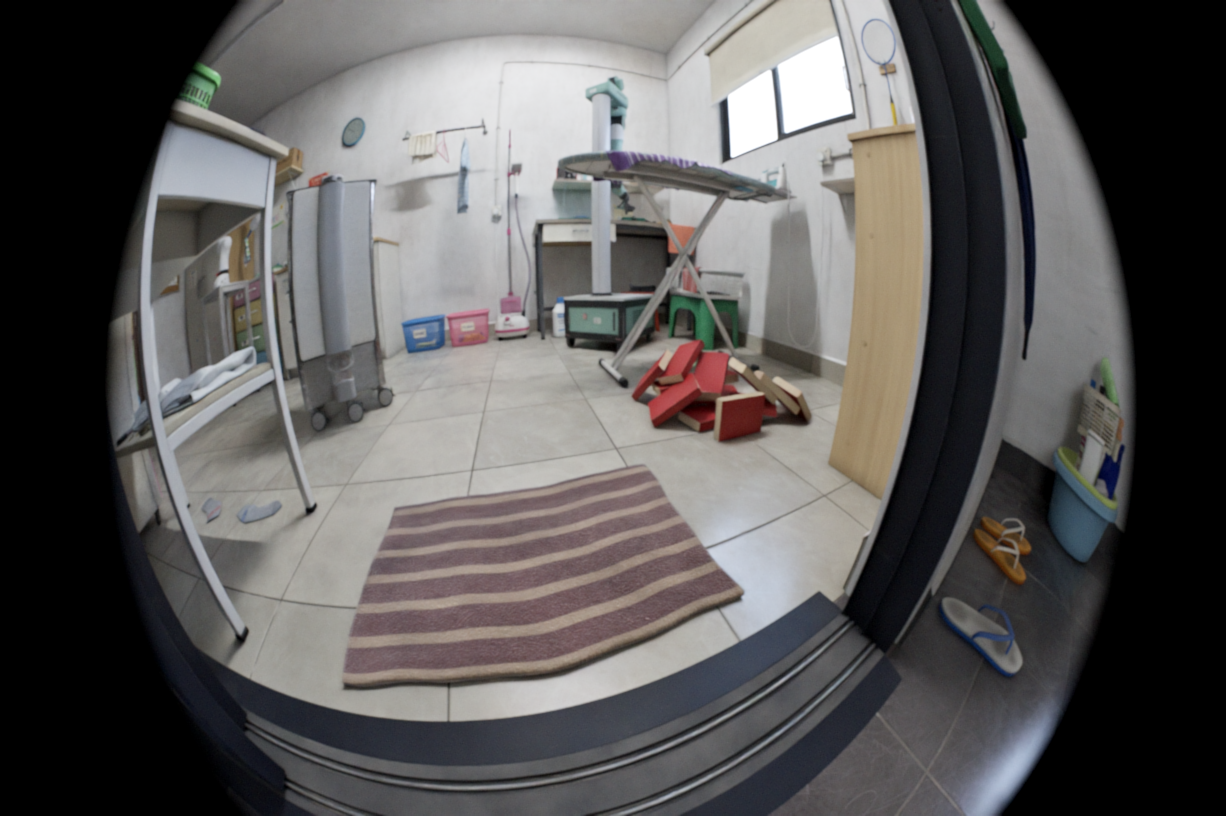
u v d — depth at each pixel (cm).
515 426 101.3
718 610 41.9
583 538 56.1
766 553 51.3
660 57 242.8
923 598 25.7
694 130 232.4
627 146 267.2
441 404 119.7
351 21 85.2
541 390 133.9
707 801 18.3
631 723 27.4
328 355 85.4
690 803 18.4
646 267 309.9
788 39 109.0
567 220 222.7
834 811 12.9
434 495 65.9
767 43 124.7
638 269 307.9
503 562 49.6
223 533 32.3
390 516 57.1
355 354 102.3
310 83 118.5
